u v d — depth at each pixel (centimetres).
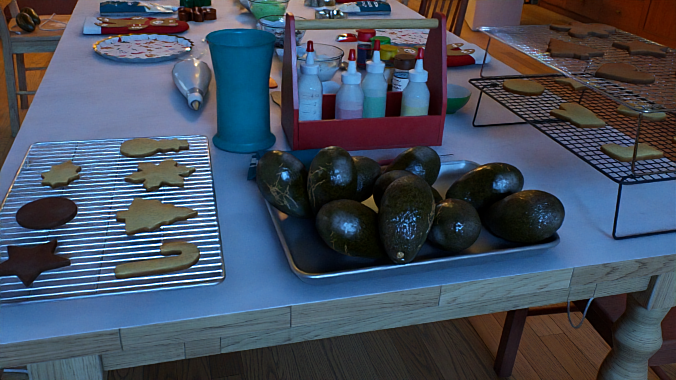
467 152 101.6
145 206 76.1
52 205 75.3
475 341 174.2
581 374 164.5
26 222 71.6
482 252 70.7
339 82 131.1
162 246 68.5
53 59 136.5
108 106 112.8
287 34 95.4
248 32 98.4
